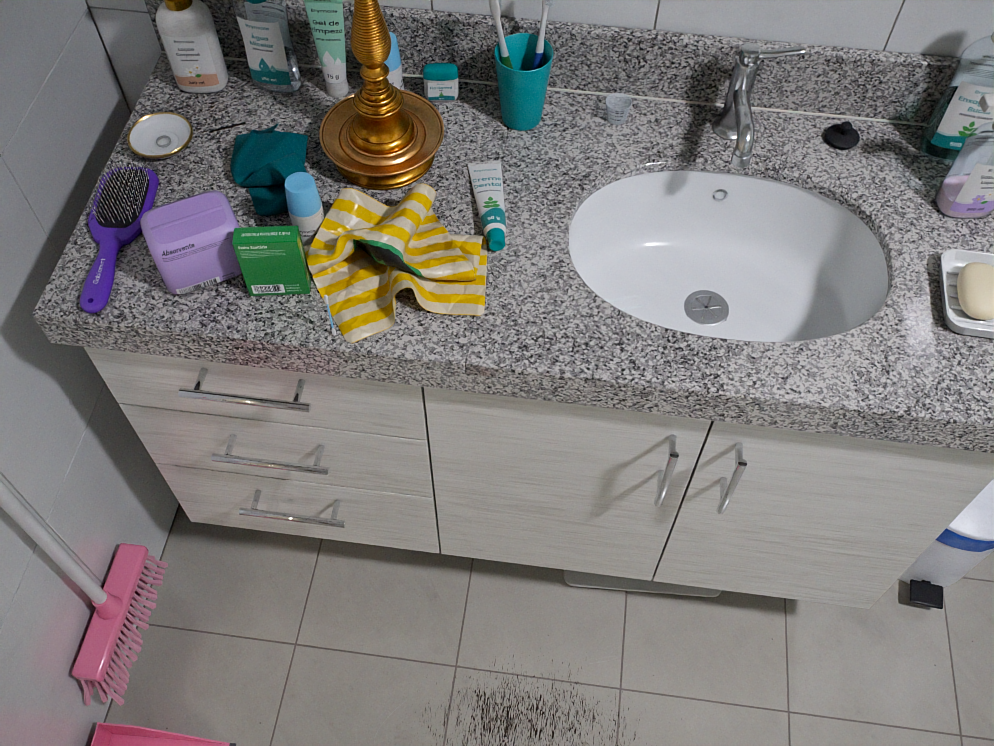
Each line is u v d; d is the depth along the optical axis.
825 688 1.750
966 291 1.136
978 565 1.881
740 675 1.761
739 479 1.206
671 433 1.219
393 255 1.120
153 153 1.285
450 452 1.340
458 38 1.318
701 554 1.511
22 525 1.297
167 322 1.141
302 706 1.727
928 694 1.745
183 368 1.247
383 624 1.809
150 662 1.768
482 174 1.267
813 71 1.286
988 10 1.202
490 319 1.146
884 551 1.416
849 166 1.288
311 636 1.796
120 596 1.604
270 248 1.092
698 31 1.283
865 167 1.287
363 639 1.794
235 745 1.688
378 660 1.772
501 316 1.149
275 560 1.878
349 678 1.754
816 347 1.127
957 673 1.766
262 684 1.748
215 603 1.830
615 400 1.131
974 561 1.740
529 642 1.792
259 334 1.132
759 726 1.712
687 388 1.095
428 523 1.552
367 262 1.184
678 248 1.395
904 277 1.185
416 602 1.833
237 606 1.827
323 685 1.747
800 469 1.251
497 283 1.176
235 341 1.135
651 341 1.130
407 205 1.150
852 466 1.227
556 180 1.271
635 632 1.804
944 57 1.259
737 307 1.352
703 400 1.106
